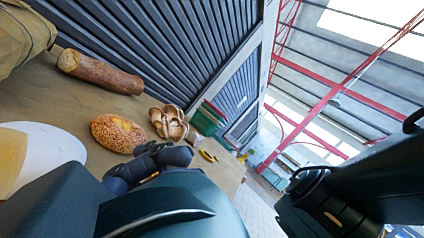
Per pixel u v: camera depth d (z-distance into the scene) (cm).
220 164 65.1
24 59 20.0
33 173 9.8
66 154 11.6
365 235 18.1
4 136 10.3
